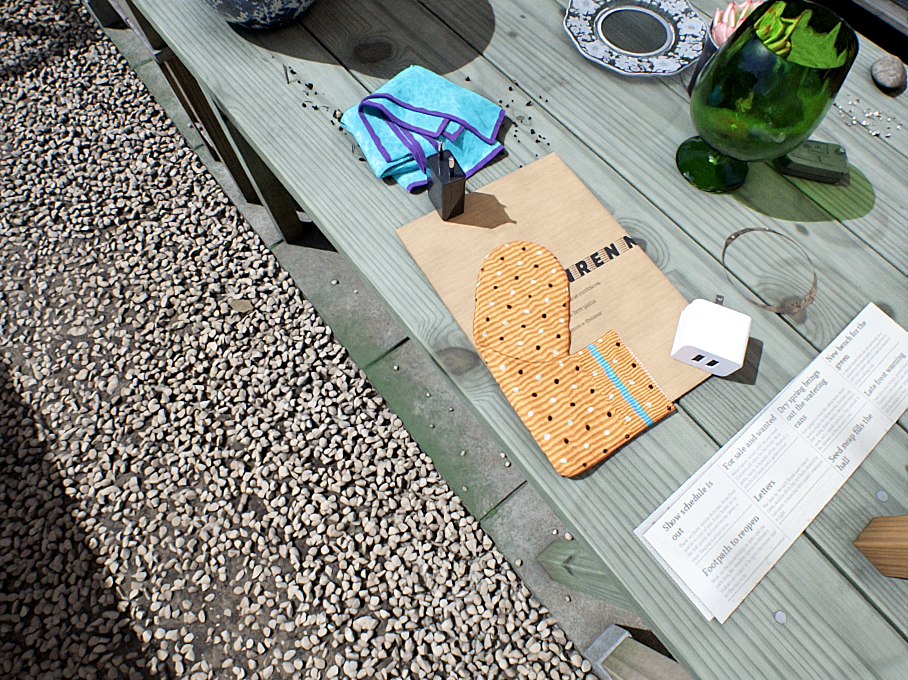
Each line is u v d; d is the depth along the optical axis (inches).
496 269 16.25
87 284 49.60
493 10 21.66
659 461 14.28
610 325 15.72
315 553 40.50
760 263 16.90
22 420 44.18
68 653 37.69
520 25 21.31
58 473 42.64
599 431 14.25
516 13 21.61
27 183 54.82
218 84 19.67
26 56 62.58
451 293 16.05
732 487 13.93
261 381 46.77
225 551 40.66
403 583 39.84
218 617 38.62
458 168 15.62
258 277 50.17
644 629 38.86
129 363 46.64
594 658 35.73
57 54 62.85
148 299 49.38
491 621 38.95
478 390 15.00
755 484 13.97
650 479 14.08
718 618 12.66
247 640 38.07
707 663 12.35
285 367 47.22
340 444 44.41
